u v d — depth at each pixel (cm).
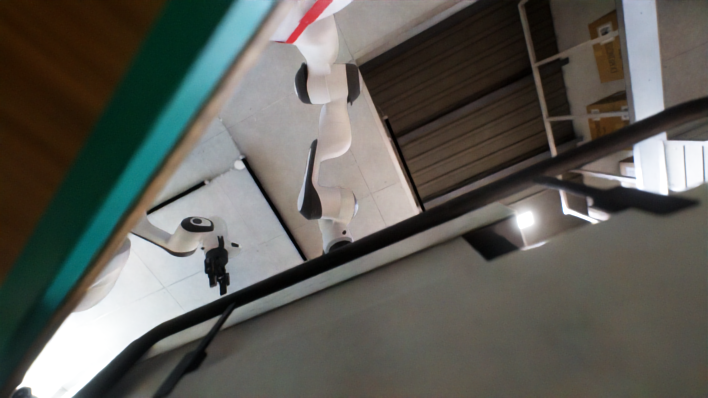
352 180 197.9
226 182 200.8
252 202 205.9
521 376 10.9
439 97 343.1
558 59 327.6
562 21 302.1
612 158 317.2
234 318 36.1
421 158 373.6
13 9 11.4
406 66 334.4
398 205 203.8
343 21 163.3
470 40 320.4
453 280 18.3
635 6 164.3
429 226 29.4
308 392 15.2
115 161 11.2
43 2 11.3
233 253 92.6
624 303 11.7
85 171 11.4
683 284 11.3
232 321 35.5
